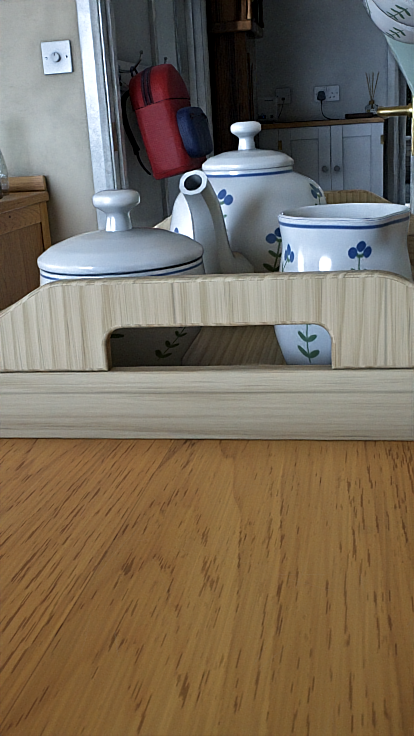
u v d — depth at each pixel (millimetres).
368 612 230
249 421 357
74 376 365
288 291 337
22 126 2335
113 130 2302
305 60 4675
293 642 219
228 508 297
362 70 4630
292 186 545
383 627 223
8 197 2182
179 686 205
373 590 241
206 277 342
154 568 260
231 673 208
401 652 212
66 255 403
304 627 225
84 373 364
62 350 362
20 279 2205
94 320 355
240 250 537
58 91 2284
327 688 201
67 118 2302
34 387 370
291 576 251
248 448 351
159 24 3797
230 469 331
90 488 321
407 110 1350
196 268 419
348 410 348
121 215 423
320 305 336
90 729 192
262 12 4194
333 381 345
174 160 2421
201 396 357
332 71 4663
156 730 190
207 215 491
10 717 197
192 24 3798
